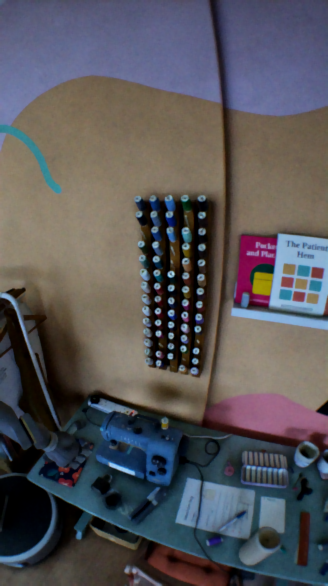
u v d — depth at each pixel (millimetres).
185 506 911
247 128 650
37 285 1338
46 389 1309
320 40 410
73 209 1027
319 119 532
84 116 815
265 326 922
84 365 1467
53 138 909
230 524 805
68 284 1233
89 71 721
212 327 983
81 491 1033
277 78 531
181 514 884
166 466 913
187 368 1079
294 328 865
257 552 580
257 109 607
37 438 666
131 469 1025
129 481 1052
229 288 929
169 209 783
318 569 550
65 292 1267
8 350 1161
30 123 917
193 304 944
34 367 1281
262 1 420
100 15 597
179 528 836
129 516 887
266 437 1159
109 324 1230
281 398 1021
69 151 909
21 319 1102
